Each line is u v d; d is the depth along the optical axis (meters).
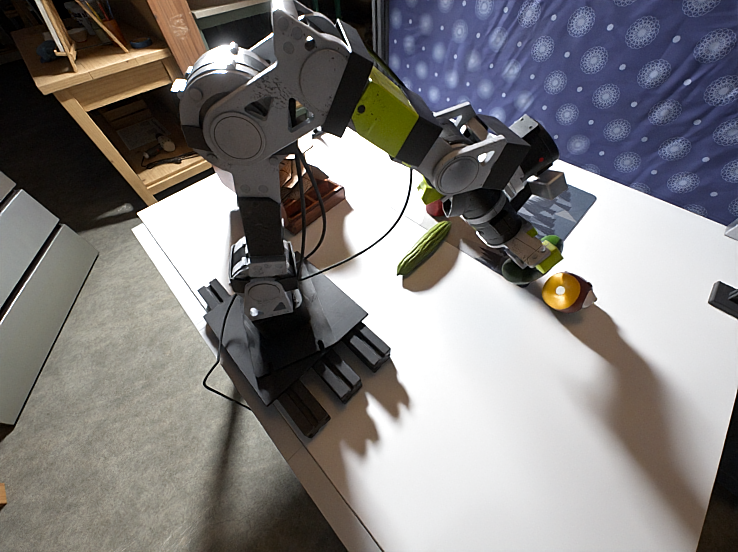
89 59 1.350
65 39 1.241
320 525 0.877
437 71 0.883
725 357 0.449
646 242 0.598
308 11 0.210
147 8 1.340
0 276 1.109
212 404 1.104
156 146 1.865
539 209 0.669
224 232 0.671
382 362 0.456
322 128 0.211
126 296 1.428
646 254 0.579
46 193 1.995
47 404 1.127
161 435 1.046
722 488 0.878
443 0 0.752
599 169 0.729
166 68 1.441
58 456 1.015
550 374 0.448
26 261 1.214
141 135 2.069
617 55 0.583
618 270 0.559
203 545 0.859
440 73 0.880
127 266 1.548
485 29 0.724
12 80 3.513
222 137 0.199
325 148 0.870
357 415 0.426
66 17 2.114
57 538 0.877
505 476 0.374
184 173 1.807
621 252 0.585
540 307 0.519
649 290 0.529
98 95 1.338
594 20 0.576
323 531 0.869
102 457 1.009
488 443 0.397
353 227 0.662
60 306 1.329
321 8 3.648
